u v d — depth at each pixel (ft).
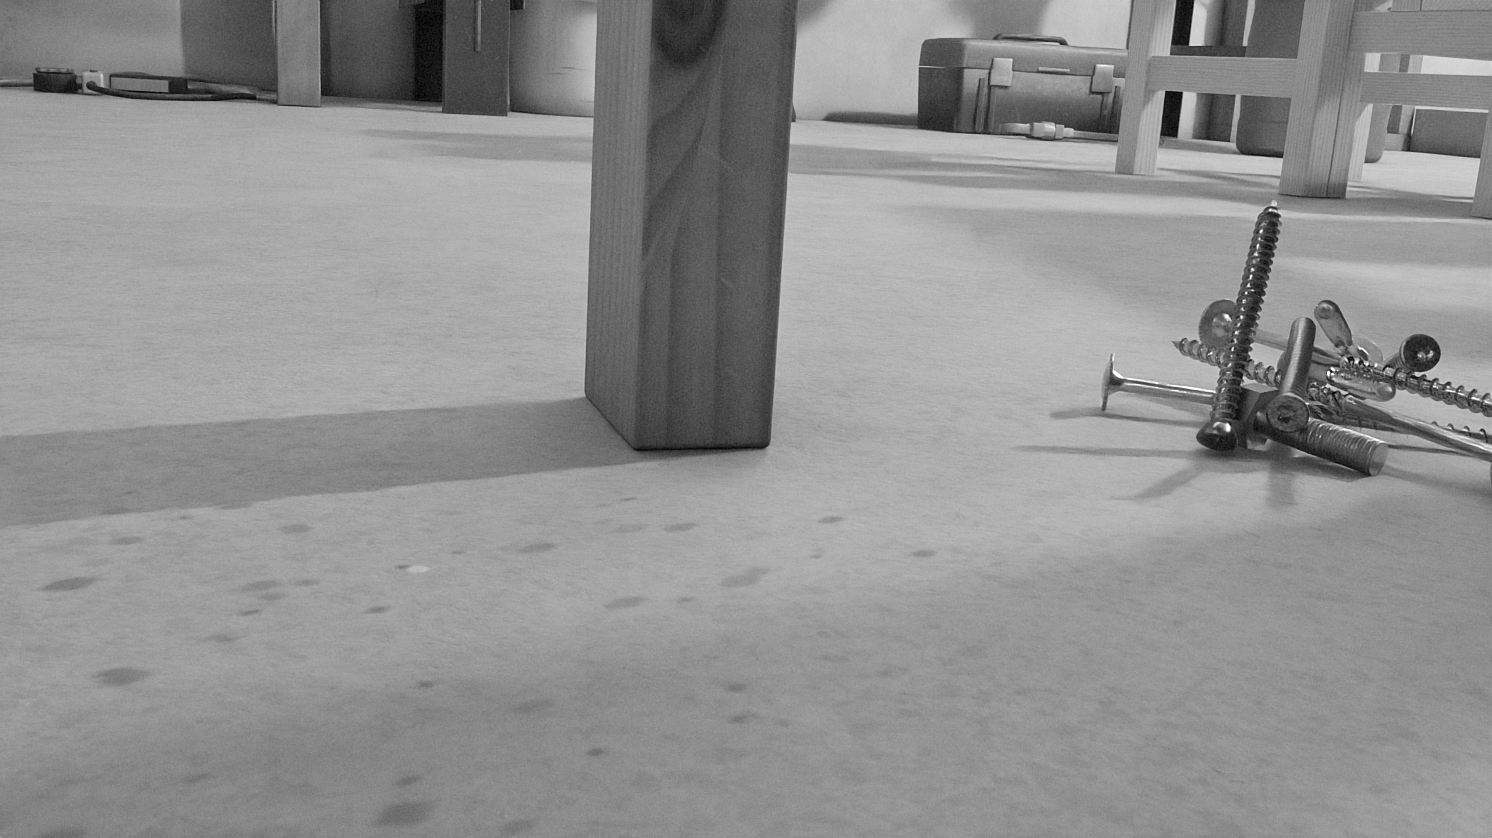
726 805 0.657
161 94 7.291
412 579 0.913
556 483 1.138
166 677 0.753
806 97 10.311
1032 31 10.703
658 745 0.711
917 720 0.756
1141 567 1.021
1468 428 1.424
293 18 7.422
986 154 6.870
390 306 1.873
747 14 1.183
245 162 3.928
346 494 1.078
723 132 1.200
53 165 3.511
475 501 1.080
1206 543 1.085
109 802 0.628
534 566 0.950
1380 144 8.583
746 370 1.255
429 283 2.077
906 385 1.581
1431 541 1.124
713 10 1.174
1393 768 0.734
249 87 8.704
